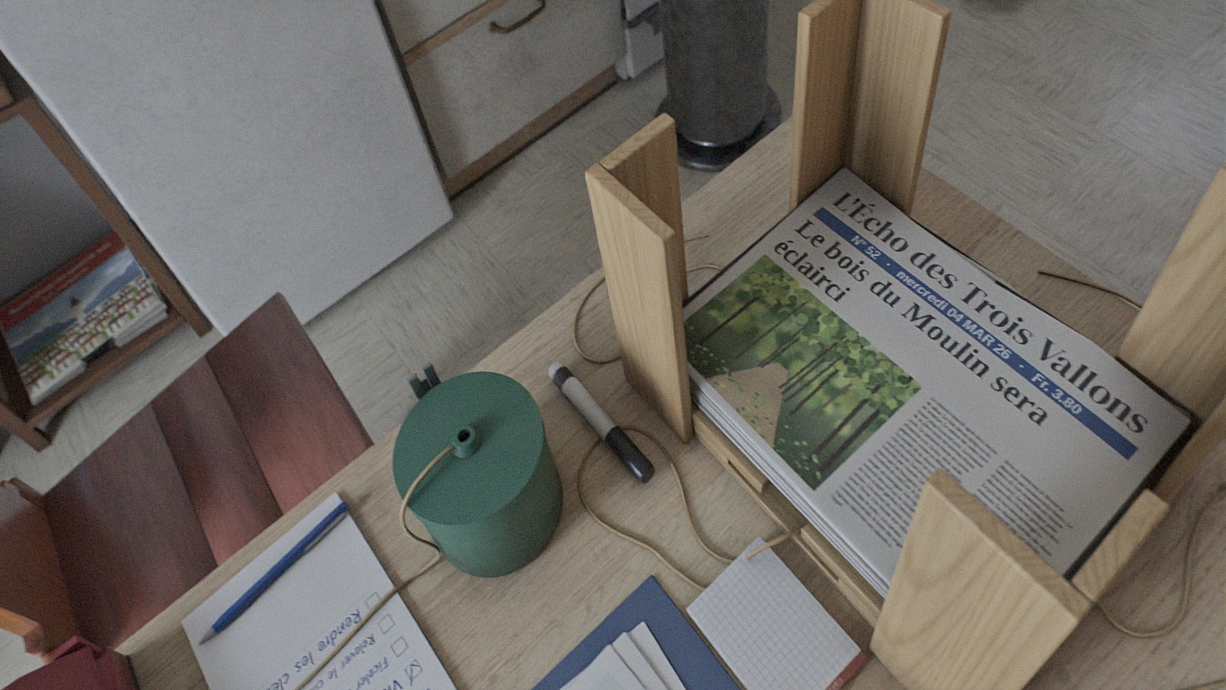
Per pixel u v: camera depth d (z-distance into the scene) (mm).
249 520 1019
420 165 1711
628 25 1914
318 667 592
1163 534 562
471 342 1710
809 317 635
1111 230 1626
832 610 568
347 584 628
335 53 1459
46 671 561
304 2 1374
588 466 658
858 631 558
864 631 558
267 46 1373
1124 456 536
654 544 613
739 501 622
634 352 636
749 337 633
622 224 516
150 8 1224
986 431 562
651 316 560
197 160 1399
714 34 1654
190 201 1430
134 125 1300
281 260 1617
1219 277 482
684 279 652
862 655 543
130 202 1361
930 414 575
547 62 1836
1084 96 1839
